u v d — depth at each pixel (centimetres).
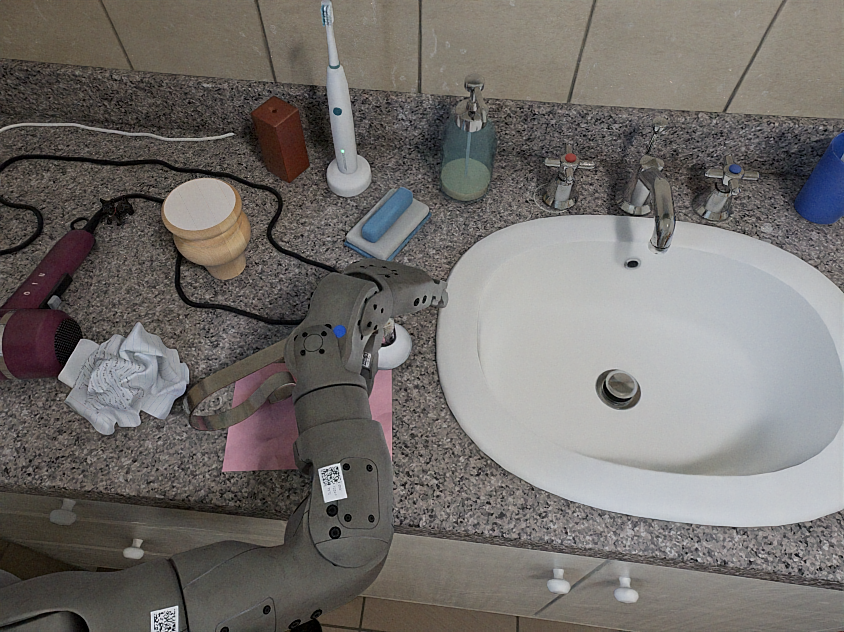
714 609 90.8
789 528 60.8
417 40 77.4
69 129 91.9
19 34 83.8
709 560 59.2
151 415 67.2
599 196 84.7
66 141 90.6
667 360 85.5
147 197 83.9
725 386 82.9
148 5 77.8
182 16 78.5
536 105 82.2
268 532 81.8
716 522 60.4
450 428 66.3
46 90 88.8
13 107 92.3
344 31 77.5
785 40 72.6
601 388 83.2
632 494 61.4
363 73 82.3
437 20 74.8
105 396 64.6
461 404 66.7
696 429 79.9
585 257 81.9
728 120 80.4
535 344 86.5
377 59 80.3
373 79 82.9
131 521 85.0
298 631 128.5
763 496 61.4
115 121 92.2
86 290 76.2
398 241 78.0
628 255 81.2
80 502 77.9
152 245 80.1
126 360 65.3
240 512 63.9
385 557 41.9
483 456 64.6
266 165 86.5
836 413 67.9
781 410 77.2
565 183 80.8
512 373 83.8
